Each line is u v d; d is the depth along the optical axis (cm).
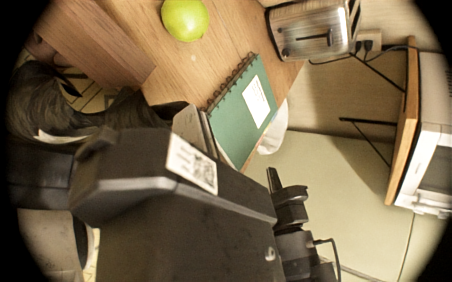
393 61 68.1
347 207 84.8
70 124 24.9
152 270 5.3
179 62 32.7
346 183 91.5
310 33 44.9
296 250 31.5
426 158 47.5
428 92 46.9
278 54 54.1
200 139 12.2
